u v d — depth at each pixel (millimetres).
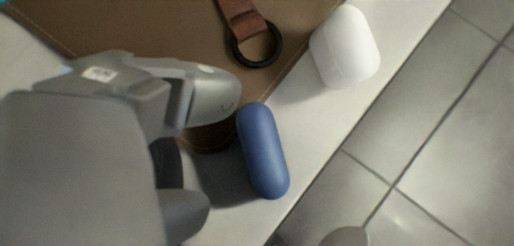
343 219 1205
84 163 101
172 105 189
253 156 296
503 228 1211
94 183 98
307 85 348
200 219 223
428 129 1243
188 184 336
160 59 186
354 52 293
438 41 1279
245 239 331
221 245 330
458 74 1267
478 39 1282
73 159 101
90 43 345
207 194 335
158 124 170
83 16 347
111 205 96
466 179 1227
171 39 346
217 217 333
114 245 91
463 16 1291
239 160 339
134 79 157
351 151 1231
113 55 176
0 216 87
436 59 1272
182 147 340
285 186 297
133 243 93
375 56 294
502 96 1261
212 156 339
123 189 101
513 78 1268
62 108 117
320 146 342
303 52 347
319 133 343
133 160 109
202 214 224
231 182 337
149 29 347
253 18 341
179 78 182
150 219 100
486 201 1220
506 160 1236
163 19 349
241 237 331
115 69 161
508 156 1238
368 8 358
